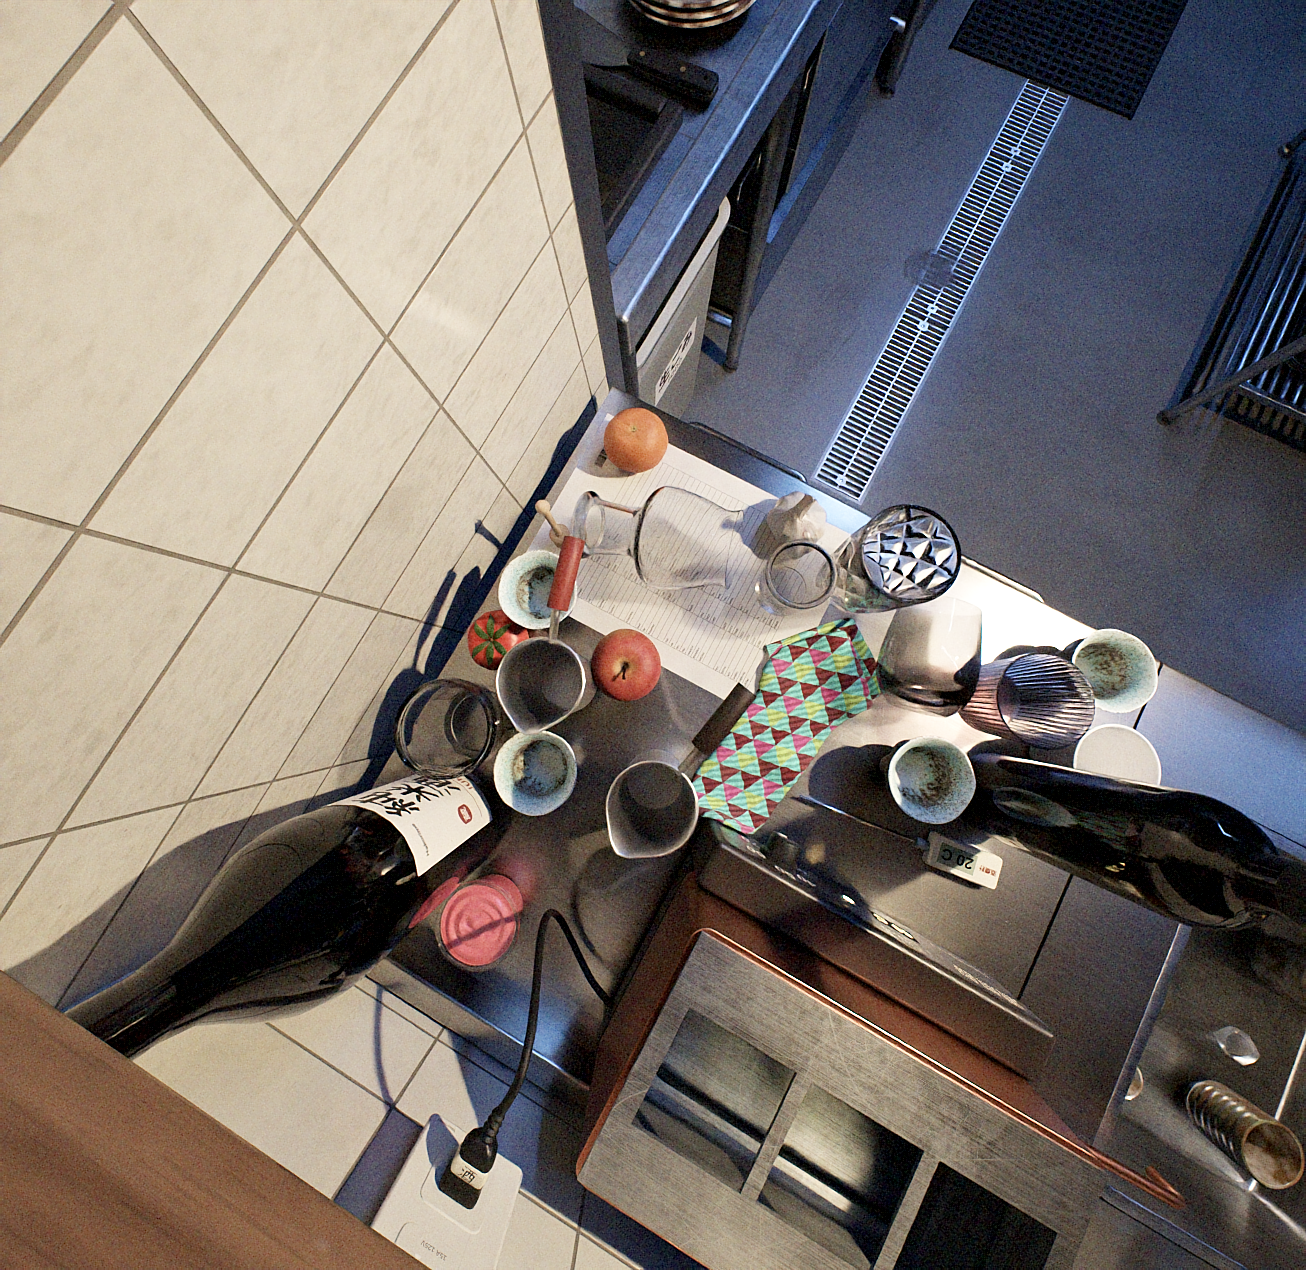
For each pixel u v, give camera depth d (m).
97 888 0.311
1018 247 1.540
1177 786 0.520
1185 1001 0.688
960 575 0.554
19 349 0.172
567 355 0.512
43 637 0.220
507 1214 0.322
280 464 0.282
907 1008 0.409
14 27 0.141
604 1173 0.336
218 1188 0.069
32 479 0.191
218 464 0.251
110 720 0.265
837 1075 0.341
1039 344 1.496
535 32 0.293
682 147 0.657
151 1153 0.069
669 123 0.637
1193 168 1.563
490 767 0.537
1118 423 1.458
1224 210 1.542
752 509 0.568
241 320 0.228
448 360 0.361
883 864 0.516
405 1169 0.316
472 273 0.341
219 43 0.179
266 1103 0.343
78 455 0.200
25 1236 0.057
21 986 0.080
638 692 0.492
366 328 0.288
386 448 0.349
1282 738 0.524
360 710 0.488
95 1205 0.062
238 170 0.201
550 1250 0.349
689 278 0.907
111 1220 0.062
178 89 0.175
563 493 0.576
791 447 1.470
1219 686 1.353
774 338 1.517
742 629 0.550
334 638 0.399
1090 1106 0.483
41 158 0.156
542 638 0.425
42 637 0.219
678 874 0.501
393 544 0.408
